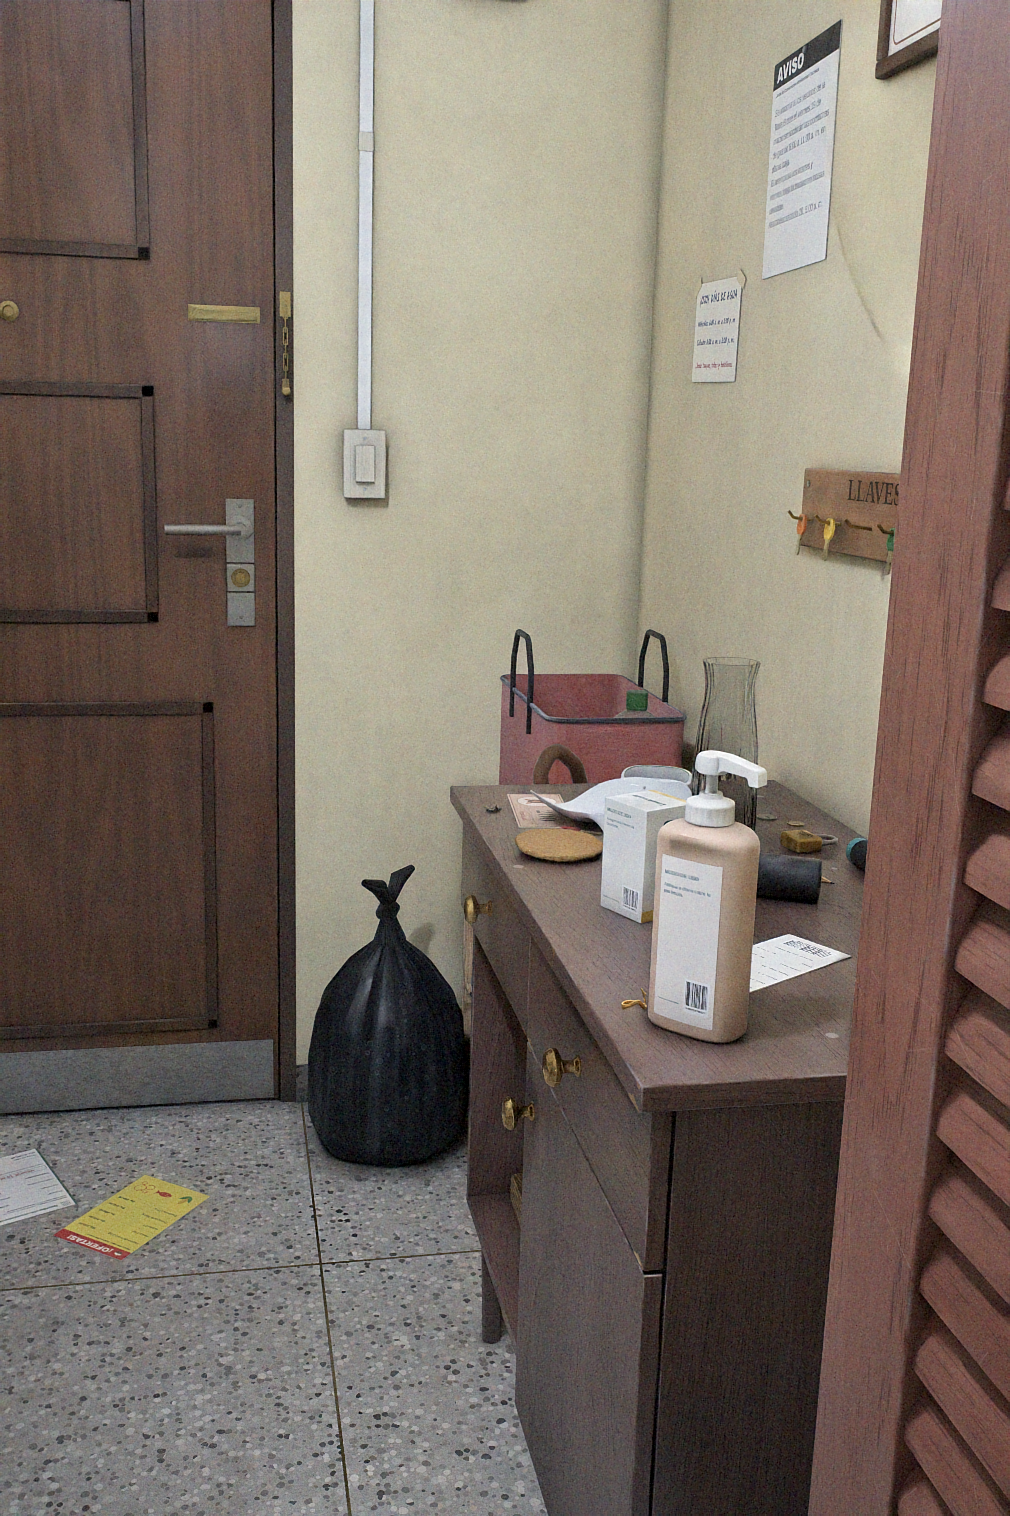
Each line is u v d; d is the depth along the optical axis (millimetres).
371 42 2300
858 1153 460
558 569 2564
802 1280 1094
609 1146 1158
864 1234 457
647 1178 1053
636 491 2560
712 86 2175
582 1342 1257
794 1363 1109
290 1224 2277
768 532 1976
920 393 412
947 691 399
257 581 2467
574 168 2415
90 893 2533
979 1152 391
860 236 1679
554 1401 1372
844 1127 471
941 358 400
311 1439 1793
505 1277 1780
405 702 2565
